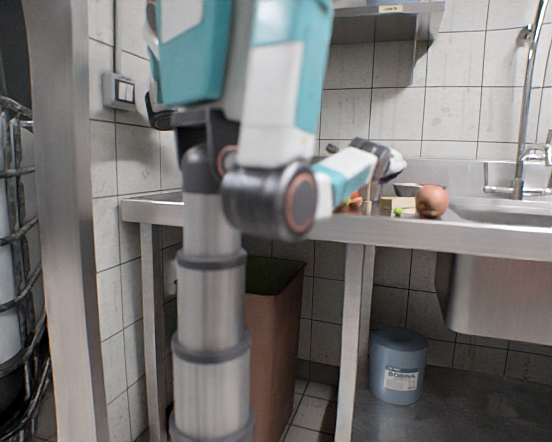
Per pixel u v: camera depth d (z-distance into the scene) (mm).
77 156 877
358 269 864
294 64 397
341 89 1477
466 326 883
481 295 862
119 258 1050
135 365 1150
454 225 748
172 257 1304
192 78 535
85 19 858
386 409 1178
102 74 931
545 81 1249
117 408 1077
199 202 583
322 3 409
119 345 1073
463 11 1298
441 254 1120
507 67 1279
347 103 1476
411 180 1416
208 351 610
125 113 1028
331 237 833
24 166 1434
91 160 926
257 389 1122
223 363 609
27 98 2185
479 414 1150
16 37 2101
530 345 1380
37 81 882
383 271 1523
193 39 525
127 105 985
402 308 1519
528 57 1184
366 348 1495
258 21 420
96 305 971
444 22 1323
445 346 1484
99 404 998
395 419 1129
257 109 419
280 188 390
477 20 1288
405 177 1422
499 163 1311
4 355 1175
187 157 585
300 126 414
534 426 1114
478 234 736
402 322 1527
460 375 1373
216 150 549
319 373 1678
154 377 1110
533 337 837
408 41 1372
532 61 1178
